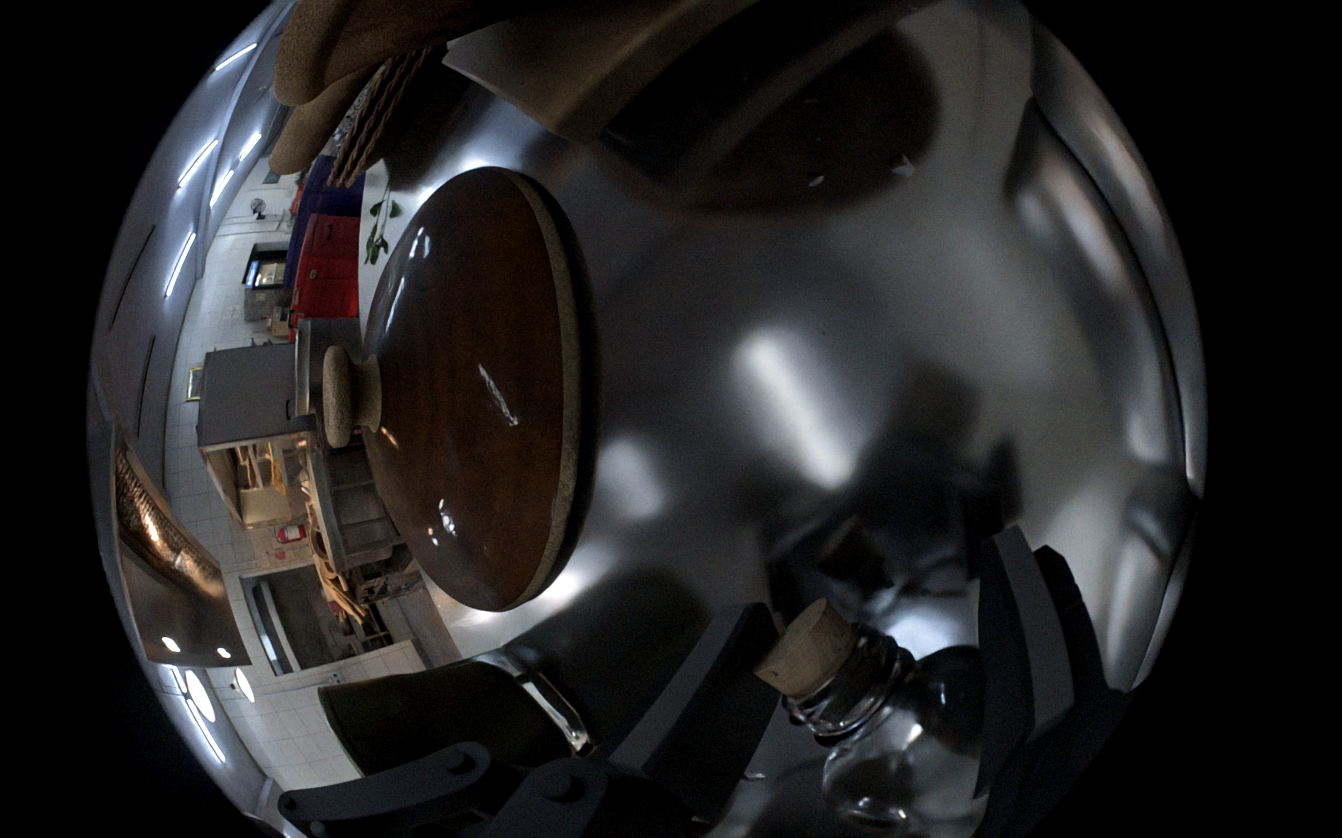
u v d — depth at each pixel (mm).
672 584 83
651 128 74
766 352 67
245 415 906
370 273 207
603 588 96
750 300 68
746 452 71
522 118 102
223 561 1545
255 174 2720
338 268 1860
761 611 57
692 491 78
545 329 86
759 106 59
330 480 922
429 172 148
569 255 92
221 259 2198
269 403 1044
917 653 51
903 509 55
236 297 2538
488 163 113
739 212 66
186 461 1416
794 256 62
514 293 87
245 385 938
